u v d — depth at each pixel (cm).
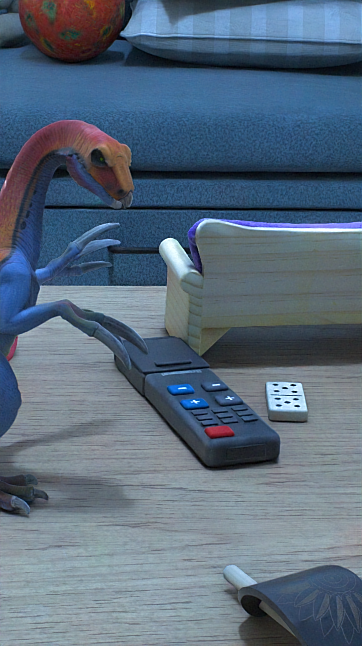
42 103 209.5
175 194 214.8
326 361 97.5
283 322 95.6
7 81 221.7
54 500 75.7
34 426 85.1
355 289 95.7
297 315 95.7
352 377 94.7
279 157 213.5
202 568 69.2
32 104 209.1
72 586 67.1
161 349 93.6
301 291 95.1
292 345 100.4
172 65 241.5
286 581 61.7
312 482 79.0
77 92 215.9
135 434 84.5
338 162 214.8
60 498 76.0
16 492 75.1
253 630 64.0
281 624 63.3
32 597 66.0
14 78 224.3
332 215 218.6
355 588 61.5
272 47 235.1
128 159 72.5
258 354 98.4
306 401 90.4
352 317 96.4
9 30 252.3
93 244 82.7
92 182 72.2
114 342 72.6
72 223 214.9
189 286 93.6
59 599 66.0
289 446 83.6
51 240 215.4
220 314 94.6
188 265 94.6
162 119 210.0
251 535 72.7
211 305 94.3
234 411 83.9
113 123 209.3
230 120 211.1
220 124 211.0
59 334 100.9
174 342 95.0
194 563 69.7
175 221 216.4
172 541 71.8
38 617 64.4
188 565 69.5
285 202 217.0
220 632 63.7
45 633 63.1
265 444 80.6
